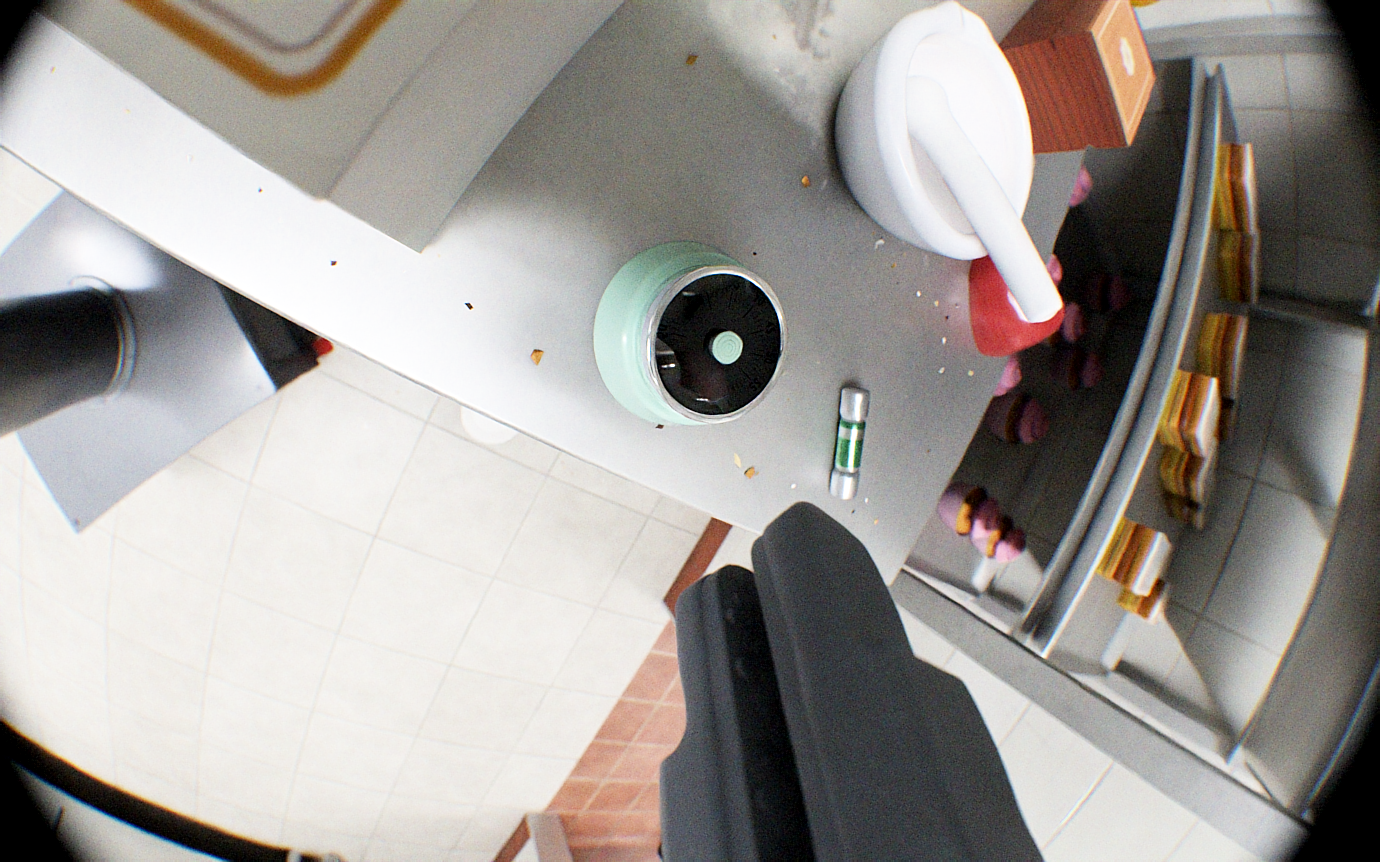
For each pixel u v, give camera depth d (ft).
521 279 0.496
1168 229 1.643
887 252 0.699
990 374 0.895
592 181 0.499
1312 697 0.486
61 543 1.991
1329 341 1.144
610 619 4.209
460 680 3.724
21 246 1.075
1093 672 1.283
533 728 4.168
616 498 3.929
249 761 2.975
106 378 1.398
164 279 1.547
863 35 0.588
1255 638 1.110
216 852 2.864
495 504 3.510
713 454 0.653
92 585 2.159
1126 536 0.883
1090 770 1.419
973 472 1.870
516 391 0.523
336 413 2.878
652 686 4.644
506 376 0.514
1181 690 1.283
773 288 0.629
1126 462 0.881
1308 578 0.999
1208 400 0.819
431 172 0.260
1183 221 0.881
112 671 2.276
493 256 0.477
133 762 2.380
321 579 3.049
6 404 0.756
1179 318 0.863
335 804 3.433
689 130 0.528
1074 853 1.253
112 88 0.248
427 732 3.699
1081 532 0.902
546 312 0.516
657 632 4.477
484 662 3.781
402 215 0.262
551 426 0.550
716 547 4.145
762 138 0.568
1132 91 0.607
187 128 0.307
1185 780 0.430
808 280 0.649
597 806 4.845
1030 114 0.736
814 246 0.640
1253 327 1.516
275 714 3.040
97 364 1.297
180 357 1.661
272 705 3.018
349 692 3.308
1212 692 1.168
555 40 0.306
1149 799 1.149
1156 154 1.375
